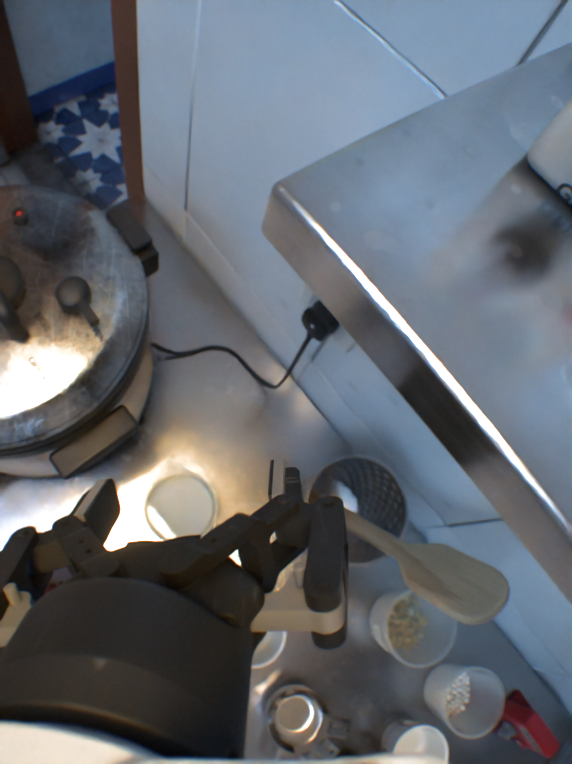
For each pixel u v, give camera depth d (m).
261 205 0.590
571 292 0.151
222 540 0.183
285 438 0.779
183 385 0.773
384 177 0.149
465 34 0.282
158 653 0.117
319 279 0.150
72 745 0.083
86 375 0.475
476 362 0.134
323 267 0.145
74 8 1.559
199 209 0.729
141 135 0.735
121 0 0.550
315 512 0.201
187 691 0.113
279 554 0.209
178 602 0.136
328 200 0.142
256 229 0.634
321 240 0.138
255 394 0.792
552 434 0.132
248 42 0.435
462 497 0.617
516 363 0.137
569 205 0.164
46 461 0.558
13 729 0.084
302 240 0.145
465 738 0.681
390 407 0.631
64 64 1.733
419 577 0.510
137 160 0.804
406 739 0.659
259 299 0.753
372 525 0.609
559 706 0.723
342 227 0.140
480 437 0.132
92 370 0.478
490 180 0.159
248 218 0.633
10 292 0.458
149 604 0.131
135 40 0.582
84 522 0.225
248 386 0.794
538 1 0.237
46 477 0.643
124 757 0.084
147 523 0.605
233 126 0.537
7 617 0.170
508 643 0.742
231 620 0.155
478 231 0.150
